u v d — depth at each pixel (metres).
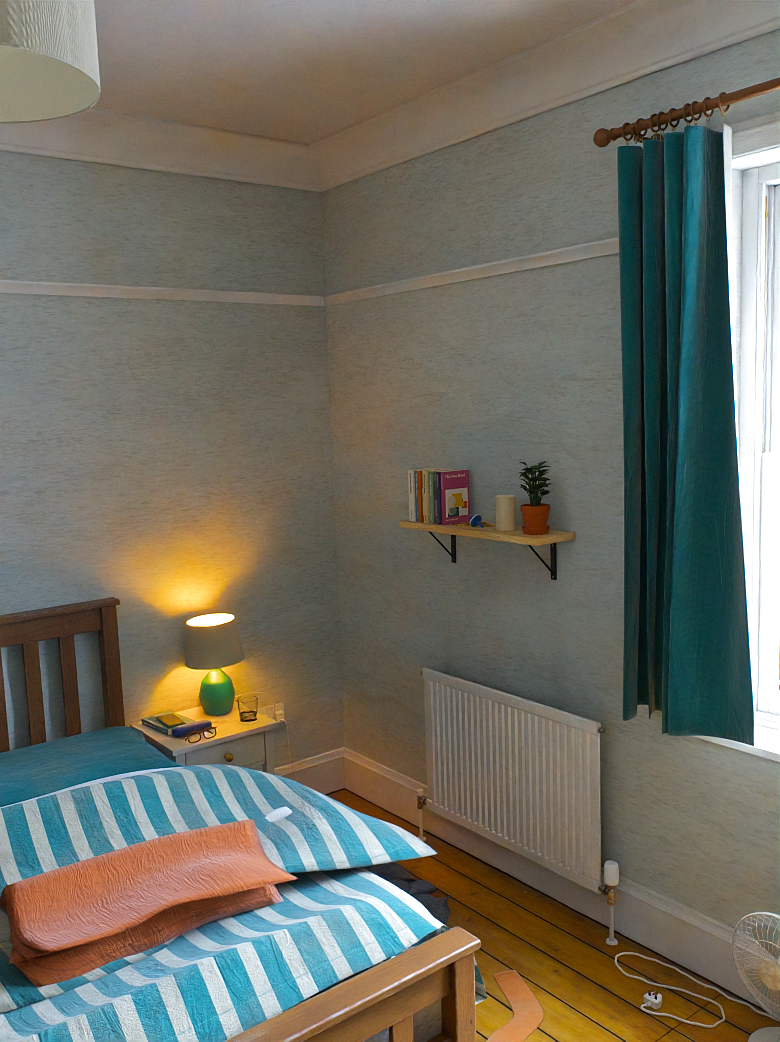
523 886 3.489
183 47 2.800
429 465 3.720
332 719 4.376
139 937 2.093
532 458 3.275
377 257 3.843
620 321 2.918
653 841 3.029
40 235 3.394
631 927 3.112
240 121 3.547
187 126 3.550
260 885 2.174
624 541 2.773
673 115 2.569
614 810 3.146
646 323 2.655
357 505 4.139
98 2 2.472
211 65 2.956
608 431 2.999
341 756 4.394
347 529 4.220
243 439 3.971
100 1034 1.750
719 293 2.578
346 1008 1.859
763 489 2.774
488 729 3.478
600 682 3.136
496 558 3.472
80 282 3.496
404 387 3.793
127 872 2.249
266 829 2.568
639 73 2.752
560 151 3.034
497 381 3.371
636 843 3.086
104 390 3.585
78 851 2.452
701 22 2.560
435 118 3.416
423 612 3.849
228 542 3.966
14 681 3.462
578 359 3.066
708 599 2.661
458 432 3.564
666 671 2.701
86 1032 1.743
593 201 2.951
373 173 3.807
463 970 2.066
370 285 3.900
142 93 3.194
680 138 2.525
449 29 2.736
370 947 2.066
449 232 3.488
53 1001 1.953
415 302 3.684
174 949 2.121
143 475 3.709
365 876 2.385
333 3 2.530
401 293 3.746
